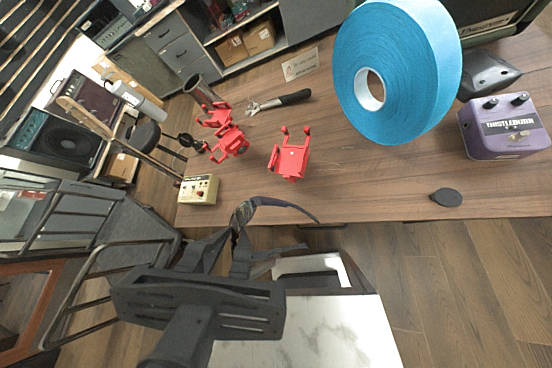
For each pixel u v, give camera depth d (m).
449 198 0.269
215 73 1.930
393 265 0.835
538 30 0.306
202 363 0.108
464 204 0.266
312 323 0.281
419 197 0.292
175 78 2.170
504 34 0.303
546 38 0.297
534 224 0.698
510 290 0.666
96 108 1.854
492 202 0.254
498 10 0.279
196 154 0.592
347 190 0.344
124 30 1.677
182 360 0.086
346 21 0.235
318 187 0.372
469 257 0.740
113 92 1.863
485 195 0.259
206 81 2.031
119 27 1.652
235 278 0.138
